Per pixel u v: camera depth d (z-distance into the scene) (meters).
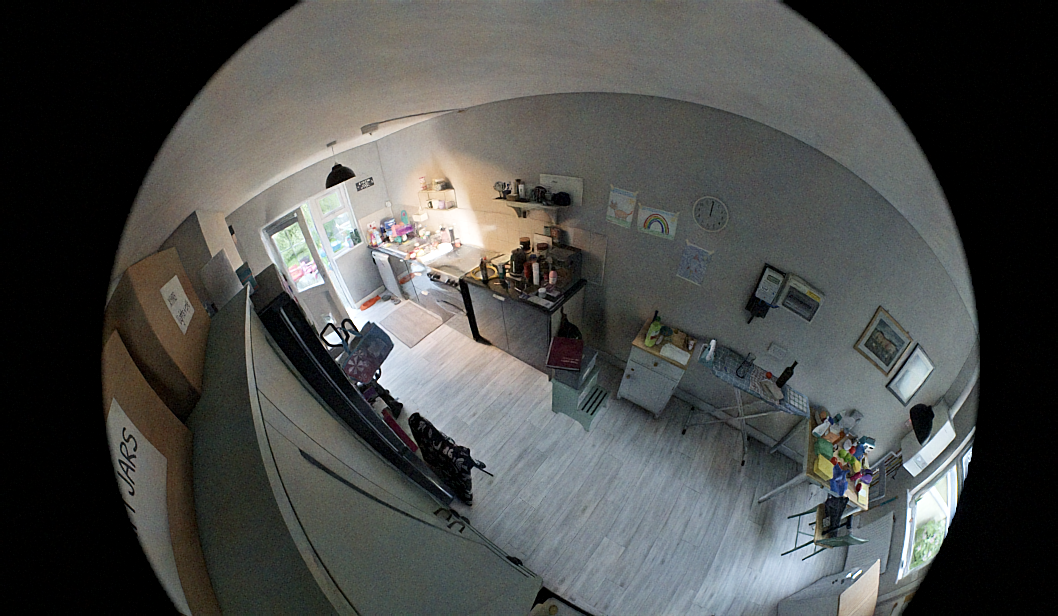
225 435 0.134
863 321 0.924
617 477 2.121
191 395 0.143
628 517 1.886
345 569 0.146
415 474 1.440
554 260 2.147
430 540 0.520
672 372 1.990
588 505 1.979
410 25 0.164
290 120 0.366
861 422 1.191
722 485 1.956
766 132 0.761
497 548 1.519
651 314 2.236
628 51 0.391
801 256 1.106
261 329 0.432
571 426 2.467
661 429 2.392
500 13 0.193
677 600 1.364
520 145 1.811
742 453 2.129
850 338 1.067
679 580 1.477
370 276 3.838
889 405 0.886
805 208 0.901
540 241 2.340
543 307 2.140
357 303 3.837
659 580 1.507
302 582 0.078
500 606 0.364
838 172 0.565
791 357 1.543
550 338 2.370
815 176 0.715
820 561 1.140
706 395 2.368
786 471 1.906
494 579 0.601
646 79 0.681
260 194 1.644
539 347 2.525
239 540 0.078
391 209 3.533
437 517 0.881
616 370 2.885
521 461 2.255
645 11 0.143
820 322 1.224
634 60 0.464
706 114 0.925
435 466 2.111
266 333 0.467
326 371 0.765
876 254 0.628
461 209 2.725
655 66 0.479
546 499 2.028
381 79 0.431
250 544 0.081
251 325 0.357
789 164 0.799
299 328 0.622
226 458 0.119
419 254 2.932
